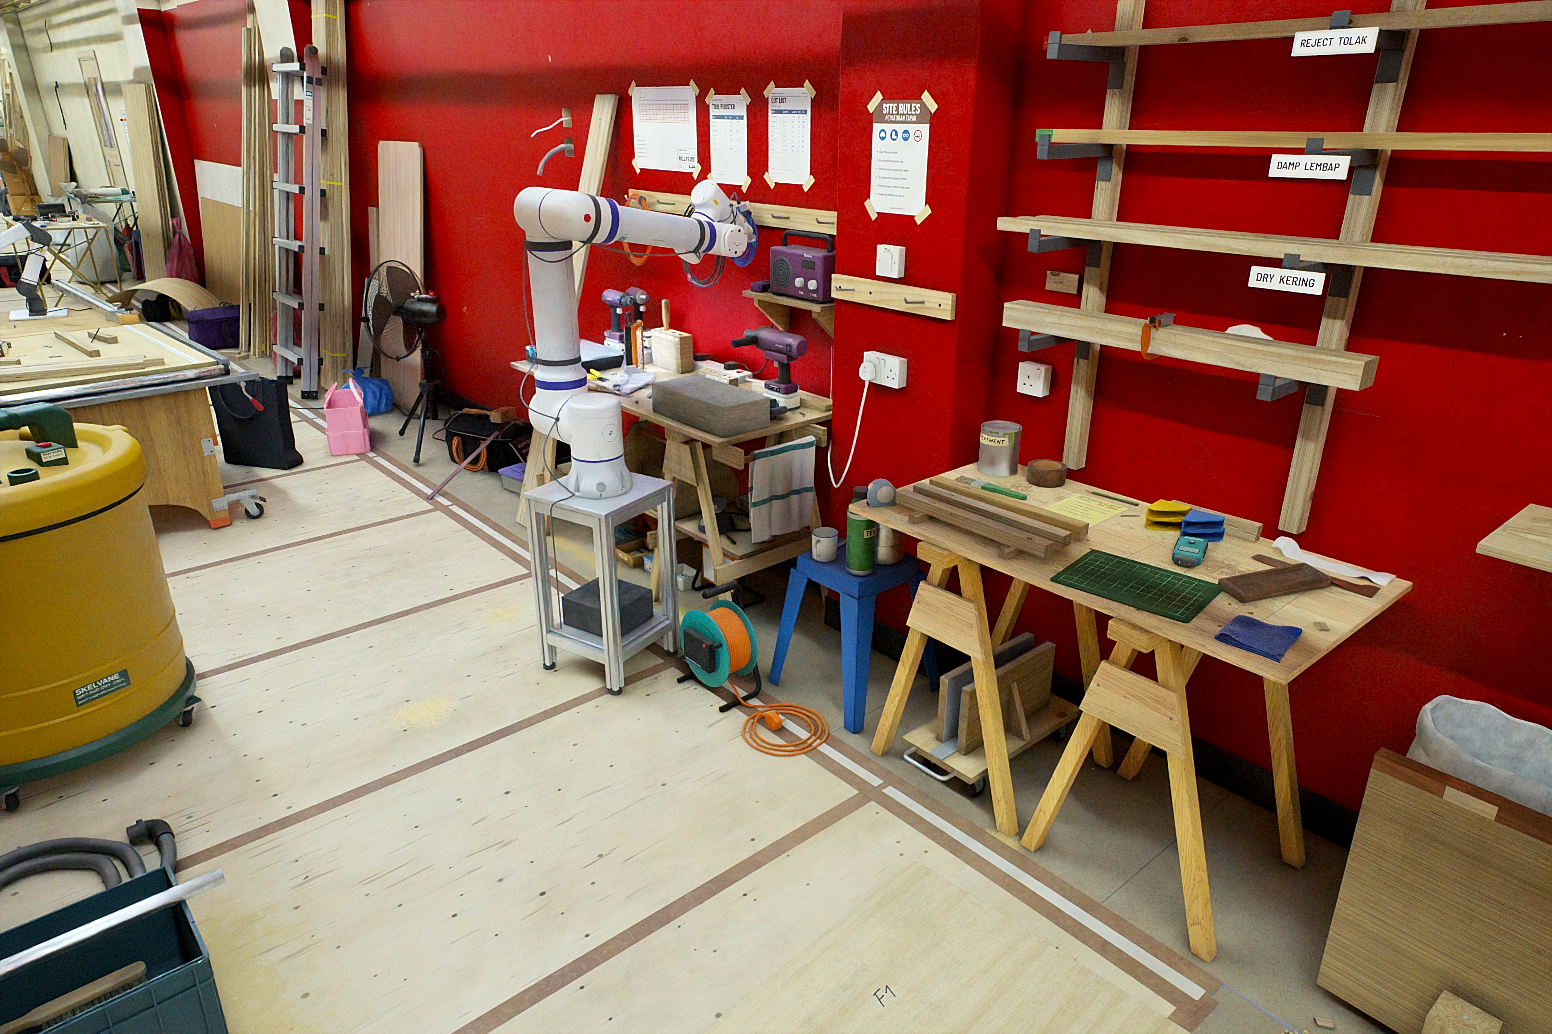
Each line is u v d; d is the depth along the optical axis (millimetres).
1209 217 2398
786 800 2677
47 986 2029
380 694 3156
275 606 3707
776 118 3413
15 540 2435
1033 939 2236
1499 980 1825
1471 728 2188
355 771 2793
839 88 3170
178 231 9124
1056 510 2566
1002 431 2768
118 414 3997
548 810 2638
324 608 3693
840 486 3354
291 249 6092
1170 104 2403
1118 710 2181
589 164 4159
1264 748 2627
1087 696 2235
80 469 2544
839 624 3529
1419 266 1923
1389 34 1944
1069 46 2267
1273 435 2409
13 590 2462
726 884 2389
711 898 2348
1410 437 2191
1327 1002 2098
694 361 3926
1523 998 1802
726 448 3110
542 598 3183
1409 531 2239
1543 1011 1784
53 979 2033
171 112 8968
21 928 1967
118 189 10910
